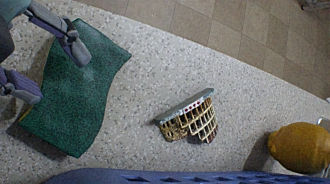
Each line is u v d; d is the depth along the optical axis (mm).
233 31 1512
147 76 276
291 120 409
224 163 340
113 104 261
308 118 439
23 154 221
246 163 361
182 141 304
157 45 279
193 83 304
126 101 268
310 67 1979
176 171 304
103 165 261
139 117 276
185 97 301
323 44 2090
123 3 1183
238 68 336
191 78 302
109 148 263
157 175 255
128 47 264
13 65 211
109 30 253
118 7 1174
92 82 224
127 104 268
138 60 270
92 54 221
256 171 354
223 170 340
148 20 1251
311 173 303
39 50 222
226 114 333
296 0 1834
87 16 241
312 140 298
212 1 1423
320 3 1690
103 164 261
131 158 275
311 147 295
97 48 223
